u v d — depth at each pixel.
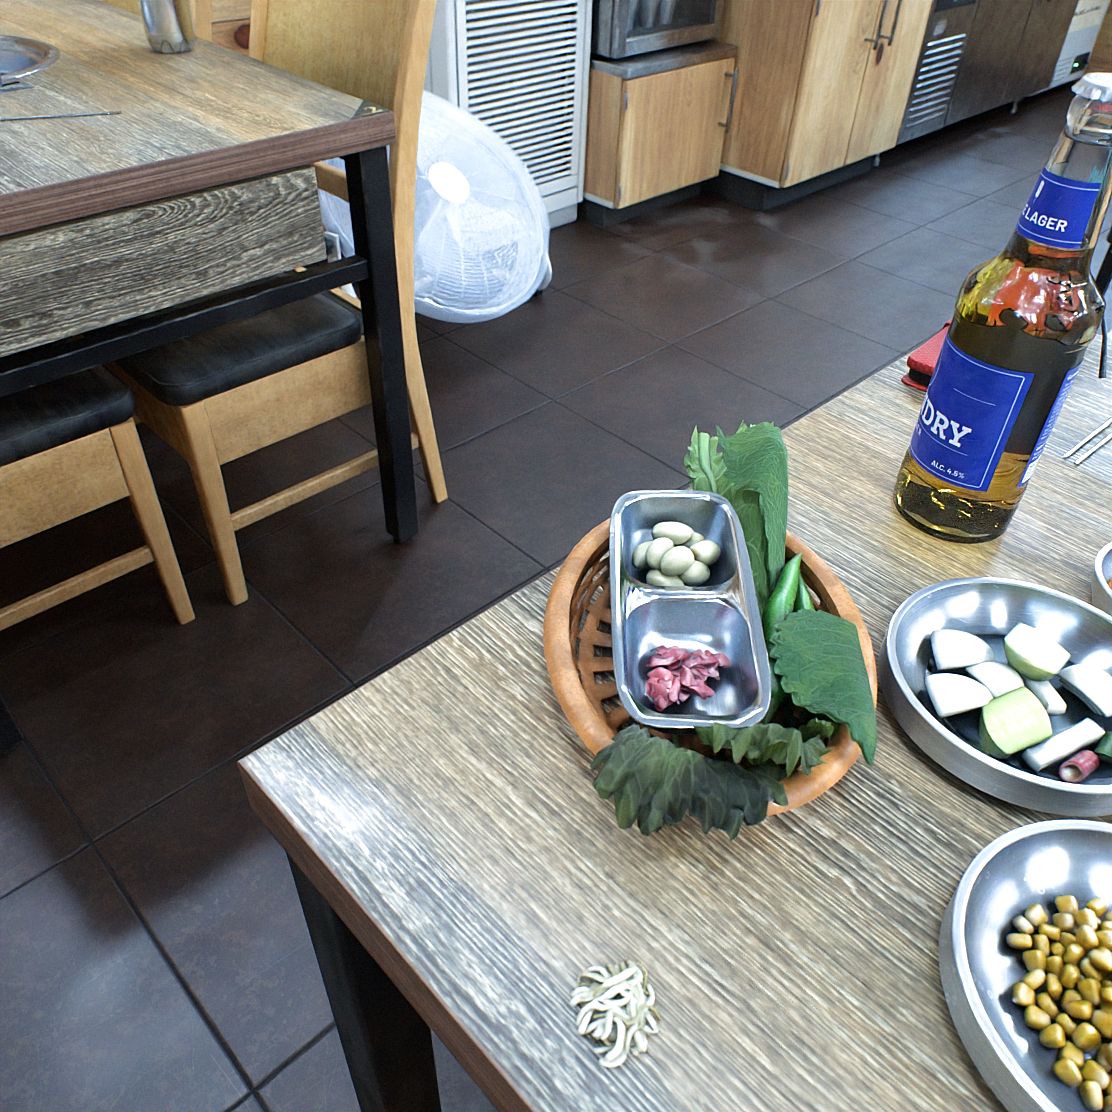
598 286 2.500
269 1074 0.982
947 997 0.334
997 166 3.386
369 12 1.347
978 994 0.332
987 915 0.359
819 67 2.679
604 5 2.467
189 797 1.240
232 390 1.323
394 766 0.417
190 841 1.190
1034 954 0.346
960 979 0.325
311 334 1.373
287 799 0.402
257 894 1.137
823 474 0.601
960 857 0.390
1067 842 0.375
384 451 1.525
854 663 0.417
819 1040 0.332
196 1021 1.021
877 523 0.563
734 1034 0.333
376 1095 0.580
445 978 0.345
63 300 1.029
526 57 2.406
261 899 1.132
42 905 1.118
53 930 1.095
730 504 0.490
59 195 0.969
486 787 0.410
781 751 0.373
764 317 2.387
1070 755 0.423
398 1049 0.559
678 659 0.431
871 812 0.406
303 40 1.457
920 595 0.476
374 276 1.316
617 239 2.753
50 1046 0.997
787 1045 0.330
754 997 0.343
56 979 1.051
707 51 2.679
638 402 2.048
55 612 1.497
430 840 0.389
